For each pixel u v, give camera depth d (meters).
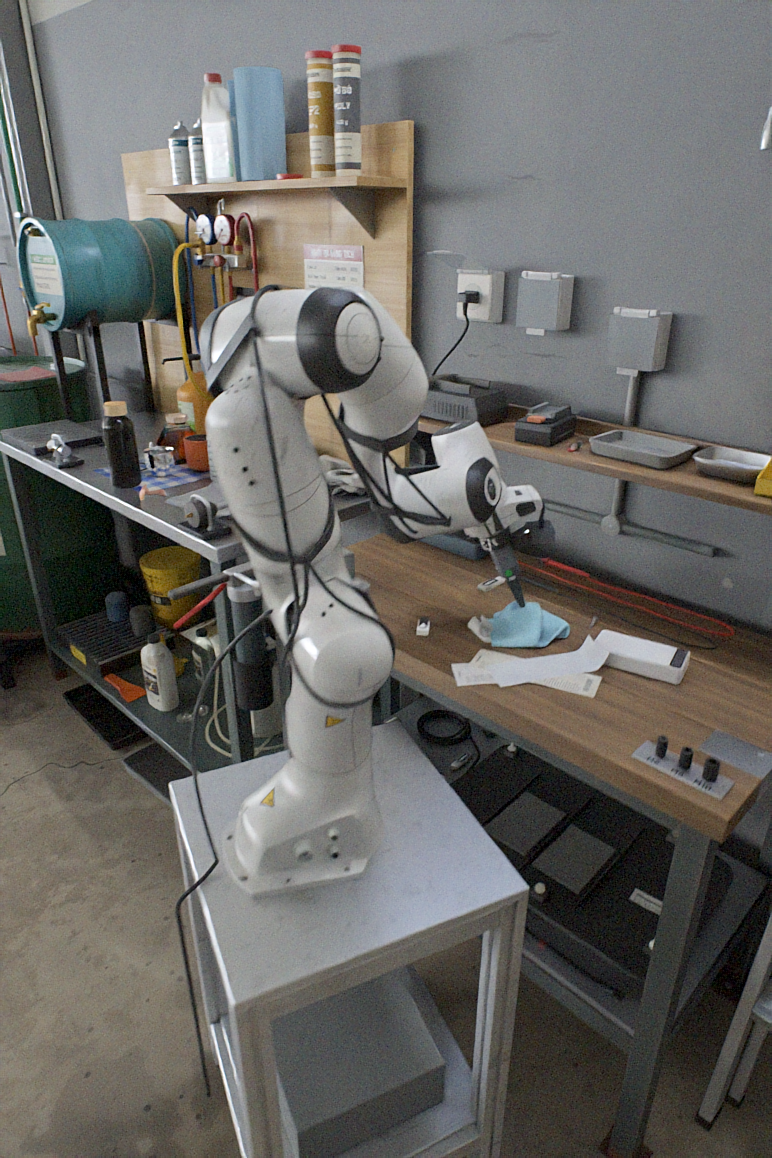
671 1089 1.383
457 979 1.583
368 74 1.586
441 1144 1.175
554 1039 1.467
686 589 1.430
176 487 1.842
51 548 2.554
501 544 1.221
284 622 0.884
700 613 1.424
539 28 1.303
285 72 1.751
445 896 0.961
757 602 1.339
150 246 2.133
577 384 1.461
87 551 2.657
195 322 2.171
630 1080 1.188
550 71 1.312
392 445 0.968
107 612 2.554
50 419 2.419
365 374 0.767
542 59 1.315
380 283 1.691
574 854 1.428
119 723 2.384
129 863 1.869
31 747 2.280
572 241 1.379
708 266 1.226
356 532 2.085
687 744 1.018
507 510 1.180
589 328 1.407
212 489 1.812
